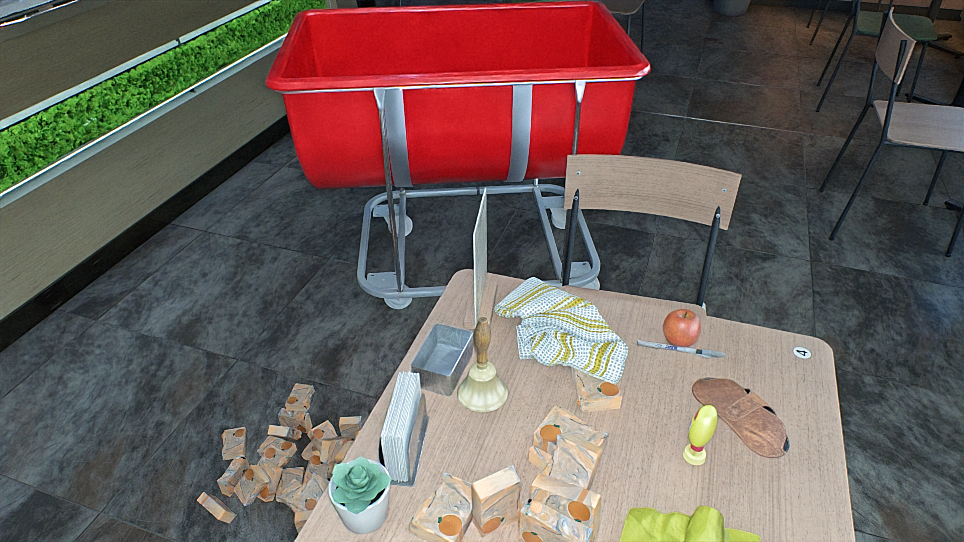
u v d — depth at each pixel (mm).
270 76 1811
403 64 2410
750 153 3328
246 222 2868
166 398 2075
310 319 2364
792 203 2950
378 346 2251
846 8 5150
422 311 2393
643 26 4085
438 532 860
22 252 2321
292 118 1872
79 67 2433
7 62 2148
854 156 3293
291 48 1997
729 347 1163
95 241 2542
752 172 3175
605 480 951
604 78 1830
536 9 2333
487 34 2371
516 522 899
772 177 3135
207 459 1891
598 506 853
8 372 2170
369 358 2206
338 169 2010
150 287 2517
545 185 2792
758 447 987
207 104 3082
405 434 909
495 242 2732
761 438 993
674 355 1149
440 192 2765
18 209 2316
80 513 1758
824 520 898
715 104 3804
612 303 1260
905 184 3073
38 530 1720
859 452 1890
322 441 1785
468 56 2412
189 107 2988
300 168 3246
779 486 940
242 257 2665
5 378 2149
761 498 925
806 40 4652
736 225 2815
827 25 4908
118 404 2057
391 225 2076
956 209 2859
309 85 1781
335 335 2296
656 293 2461
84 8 2282
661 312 1238
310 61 2273
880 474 1832
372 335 2295
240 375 2150
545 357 1134
